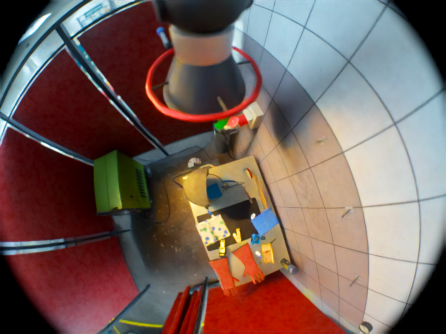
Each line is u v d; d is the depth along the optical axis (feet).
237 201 3.183
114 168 3.619
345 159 1.042
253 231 2.957
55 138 2.071
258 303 2.427
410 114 0.266
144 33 1.398
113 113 2.791
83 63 1.180
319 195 1.593
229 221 3.027
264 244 2.863
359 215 0.916
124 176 3.941
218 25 0.513
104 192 3.374
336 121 1.024
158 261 4.945
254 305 2.390
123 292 2.795
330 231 1.418
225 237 2.912
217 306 2.703
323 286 1.495
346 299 0.830
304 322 1.184
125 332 2.501
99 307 1.446
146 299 4.135
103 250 3.166
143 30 1.333
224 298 3.070
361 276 0.721
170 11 0.368
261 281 3.496
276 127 2.242
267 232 2.960
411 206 0.317
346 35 0.451
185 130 5.064
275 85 1.781
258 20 1.258
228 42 0.699
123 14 0.869
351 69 0.610
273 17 1.001
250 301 2.618
